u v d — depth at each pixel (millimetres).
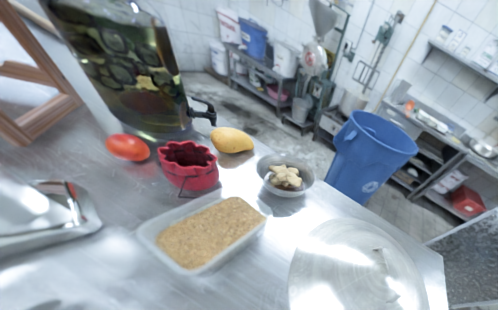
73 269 216
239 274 283
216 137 390
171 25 1834
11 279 194
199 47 2156
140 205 291
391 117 1722
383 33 1494
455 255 1056
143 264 245
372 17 1713
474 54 1592
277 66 1996
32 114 293
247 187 401
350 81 2148
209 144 440
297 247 345
